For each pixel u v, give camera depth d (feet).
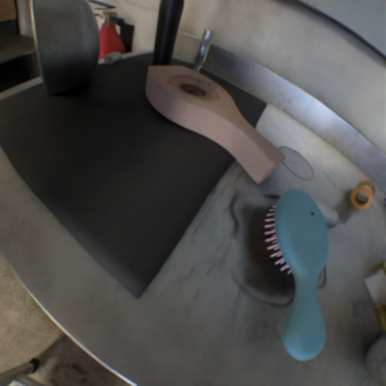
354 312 0.369
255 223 0.485
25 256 0.272
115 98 0.655
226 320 0.318
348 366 0.273
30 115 0.481
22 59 2.281
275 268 0.416
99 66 0.816
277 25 0.850
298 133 0.967
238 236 0.448
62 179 0.381
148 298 0.310
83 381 1.513
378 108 0.800
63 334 1.825
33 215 0.325
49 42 0.358
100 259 0.317
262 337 0.307
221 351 0.277
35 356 1.468
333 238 0.539
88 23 0.406
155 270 0.337
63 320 0.236
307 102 0.994
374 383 0.235
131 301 0.297
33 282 0.252
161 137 0.584
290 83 0.981
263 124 0.878
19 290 1.917
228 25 0.989
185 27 1.123
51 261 0.289
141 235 0.373
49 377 1.368
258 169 0.546
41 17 0.307
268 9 0.808
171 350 0.260
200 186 0.499
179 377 0.231
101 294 0.288
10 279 1.942
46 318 1.862
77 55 0.442
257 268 0.405
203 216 0.457
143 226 0.386
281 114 1.065
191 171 0.523
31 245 0.289
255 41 0.983
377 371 0.228
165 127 0.622
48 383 1.308
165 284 0.335
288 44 0.894
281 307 0.358
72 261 0.305
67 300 0.259
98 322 0.256
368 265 0.509
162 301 0.313
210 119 0.585
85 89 0.652
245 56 1.082
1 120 0.430
